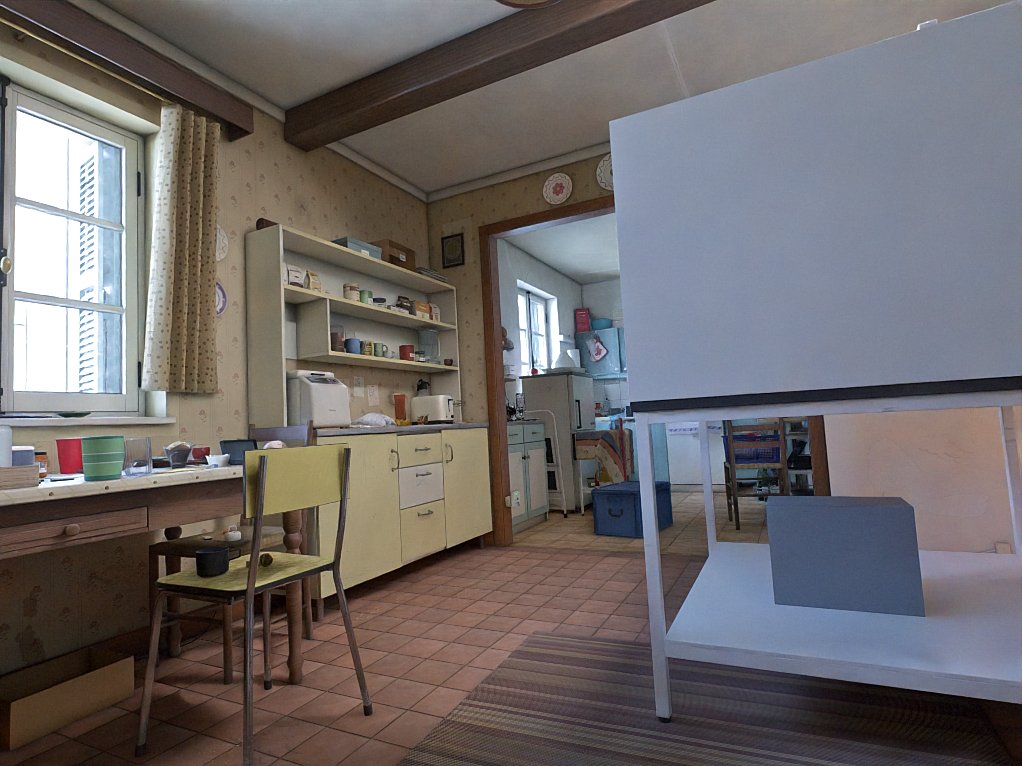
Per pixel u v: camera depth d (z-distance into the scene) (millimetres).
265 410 2696
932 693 1602
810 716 1517
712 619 1659
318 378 2736
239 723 1657
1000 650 1352
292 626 1905
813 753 1353
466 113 3229
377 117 2916
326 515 2548
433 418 3600
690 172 1542
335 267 3356
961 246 1266
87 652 1982
